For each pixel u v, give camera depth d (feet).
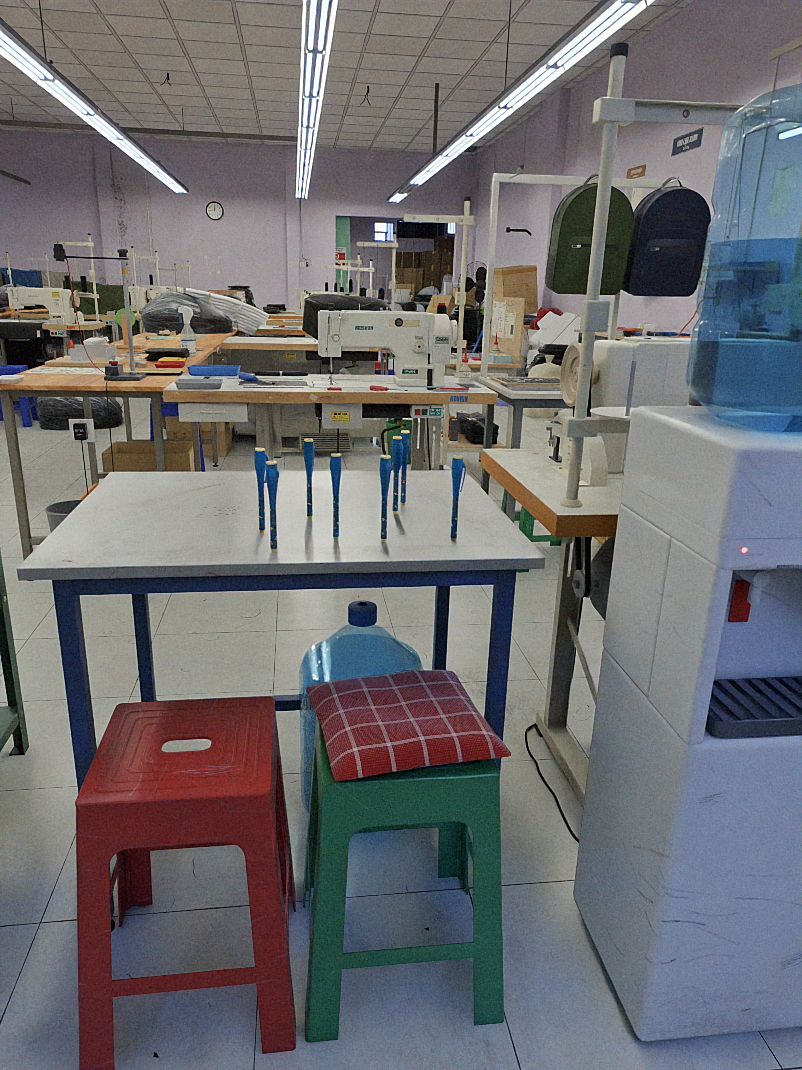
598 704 4.239
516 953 4.416
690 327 20.384
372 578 3.977
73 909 4.648
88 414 12.382
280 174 42.641
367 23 22.349
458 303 10.263
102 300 25.846
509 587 4.092
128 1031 3.910
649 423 3.574
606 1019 4.038
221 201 42.697
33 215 41.760
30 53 16.561
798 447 2.905
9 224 41.754
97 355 11.360
